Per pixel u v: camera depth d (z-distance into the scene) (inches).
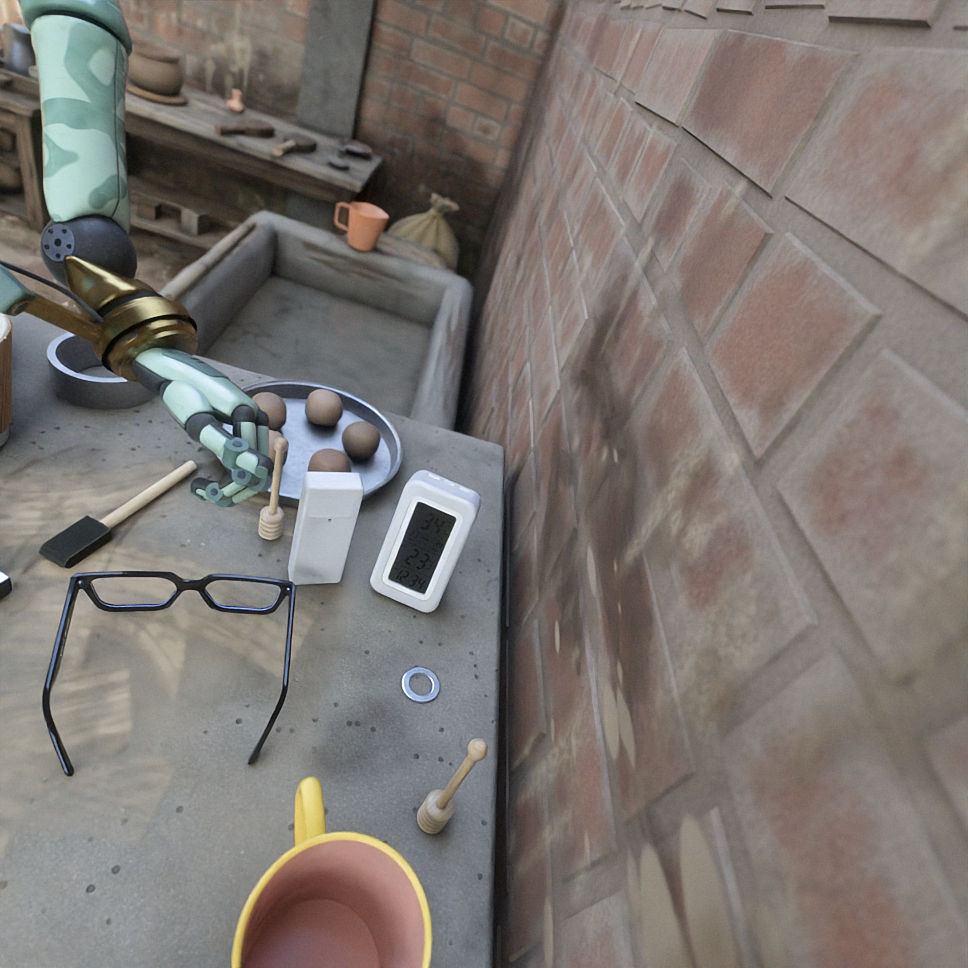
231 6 91.28
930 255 8.47
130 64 81.39
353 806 15.73
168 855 13.67
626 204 24.79
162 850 13.70
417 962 10.77
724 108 17.12
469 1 89.86
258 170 86.28
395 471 25.06
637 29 31.78
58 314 13.87
